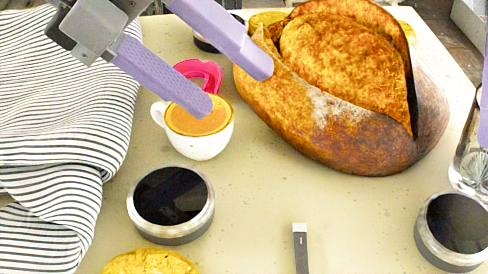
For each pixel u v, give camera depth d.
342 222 0.374
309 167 0.421
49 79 0.496
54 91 0.471
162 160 0.430
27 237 0.355
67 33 0.281
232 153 0.436
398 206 0.384
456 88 0.511
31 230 0.361
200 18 0.297
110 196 0.397
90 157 0.375
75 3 0.275
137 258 0.337
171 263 0.334
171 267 0.332
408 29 0.591
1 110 0.461
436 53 0.568
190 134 0.392
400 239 0.359
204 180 0.376
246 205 0.389
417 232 0.347
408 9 0.661
